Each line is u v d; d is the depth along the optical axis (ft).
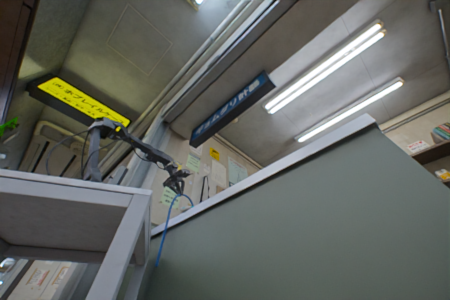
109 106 7.016
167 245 2.261
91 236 1.829
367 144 1.250
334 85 6.471
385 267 0.861
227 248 1.581
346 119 7.464
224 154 7.337
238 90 4.786
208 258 1.668
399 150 1.096
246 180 1.846
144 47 5.610
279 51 4.147
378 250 0.911
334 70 6.114
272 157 8.986
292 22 3.771
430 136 6.215
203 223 2.011
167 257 2.118
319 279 1.010
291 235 1.257
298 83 6.146
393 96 6.770
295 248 1.191
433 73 6.193
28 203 1.393
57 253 2.017
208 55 5.274
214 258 1.618
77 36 5.410
